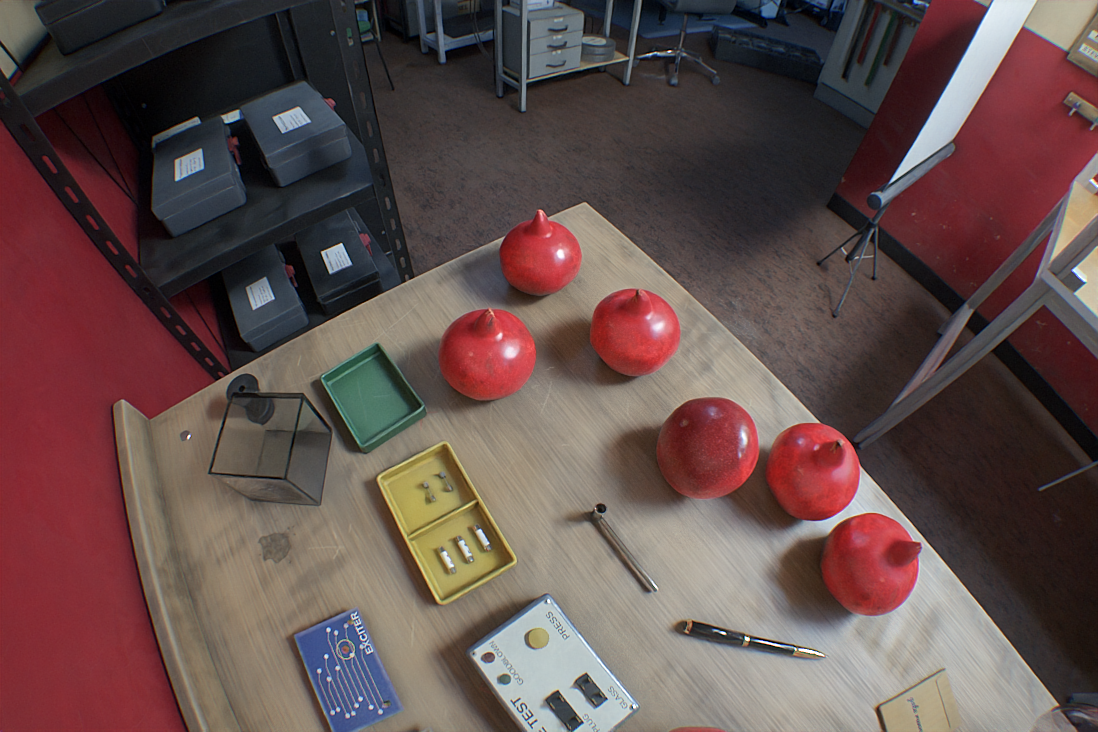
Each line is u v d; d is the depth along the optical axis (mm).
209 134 717
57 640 183
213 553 360
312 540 377
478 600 357
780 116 2679
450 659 329
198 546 362
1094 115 908
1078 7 800
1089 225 558
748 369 493
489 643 308
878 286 1815
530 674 296
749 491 415
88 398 351
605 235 605
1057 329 1322
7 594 165
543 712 281
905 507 1251
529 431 447
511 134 2332
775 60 3055
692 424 375
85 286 423
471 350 410
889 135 1650
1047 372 1415
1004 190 1321
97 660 205
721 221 1987
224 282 982
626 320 434
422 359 489
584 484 418
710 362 497
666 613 353
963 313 1456
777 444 392
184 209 631
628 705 284
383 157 702
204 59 838
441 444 417
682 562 378
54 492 249
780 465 374
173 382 588
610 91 2687
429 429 444
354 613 334
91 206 449
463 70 2827
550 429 448
